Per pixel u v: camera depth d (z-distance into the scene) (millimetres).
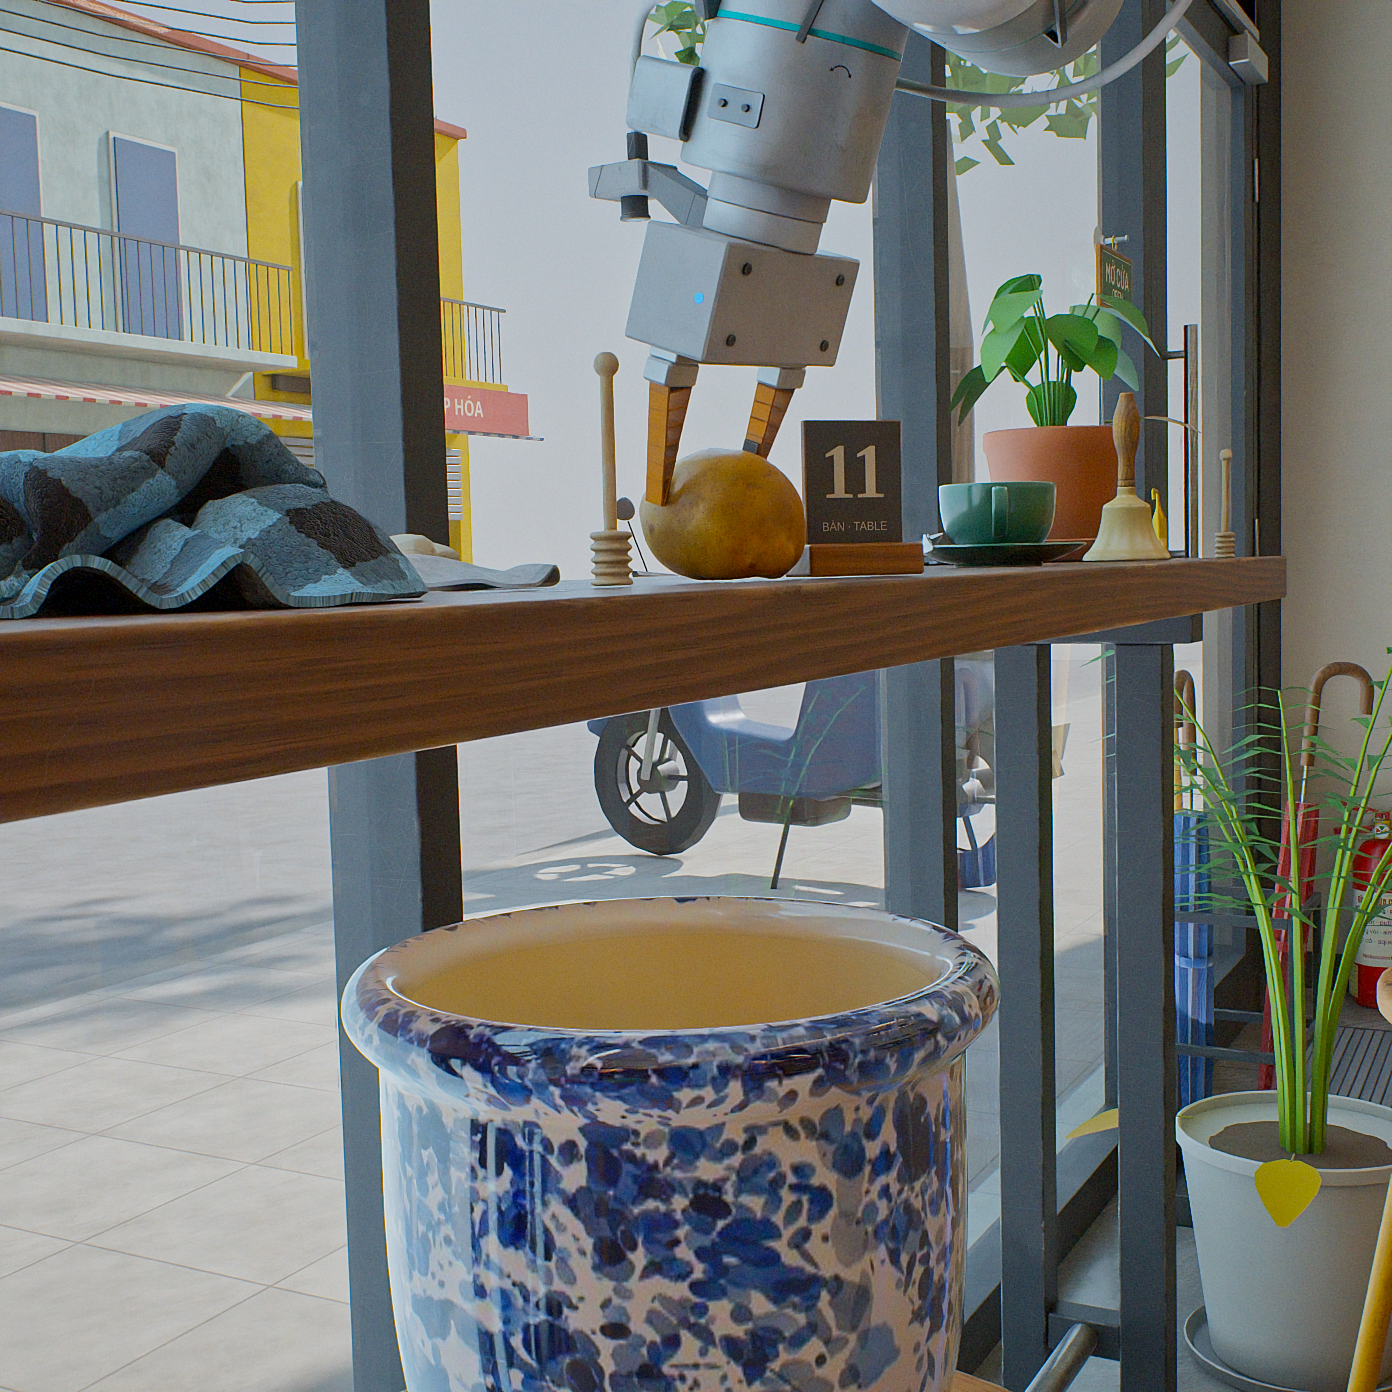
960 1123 510
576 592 721
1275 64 3989
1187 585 1462
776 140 837
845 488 981
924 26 703
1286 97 4049
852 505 983
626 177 919
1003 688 1849
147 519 580
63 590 558
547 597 629
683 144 876
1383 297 3985
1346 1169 2106
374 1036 481
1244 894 2874
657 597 670
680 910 621
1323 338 4053
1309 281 4058
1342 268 4021
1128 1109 1822
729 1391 459
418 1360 499
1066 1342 1825
